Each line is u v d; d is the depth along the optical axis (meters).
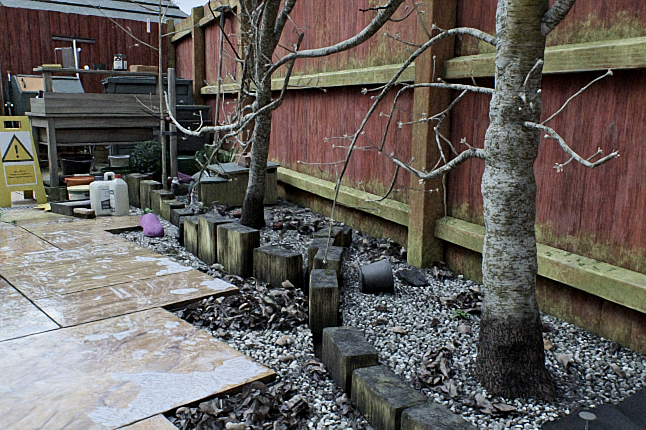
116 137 4.367
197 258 2.510
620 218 1.498
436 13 2.021
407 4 2.346
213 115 5.539
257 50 2.111
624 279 1.443
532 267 1.223
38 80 5.716
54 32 6.279
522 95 1.168
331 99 3.066
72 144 4.117
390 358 1.402
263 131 2.622
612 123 1.515
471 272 2.069
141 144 4.163
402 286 1.985
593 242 1.581
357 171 2.842
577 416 1.146
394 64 2.439
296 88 3.384
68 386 1.309
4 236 2.733
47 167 6.380
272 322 1.731
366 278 1.867
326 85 2.994
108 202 3.330
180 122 4.934
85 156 4.305
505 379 1.220
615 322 1.527
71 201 3.664
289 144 3.704
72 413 1.196
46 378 1.345
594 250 1.580
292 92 3.589
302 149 3.486
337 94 3.010
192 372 1.391
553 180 1.705
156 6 8.688
